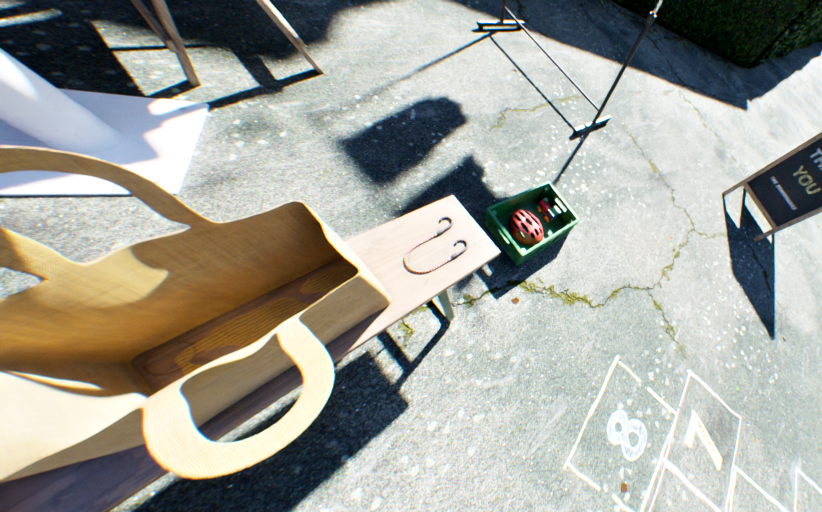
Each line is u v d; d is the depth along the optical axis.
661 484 1.184
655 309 1.607
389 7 1.795
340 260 0.685
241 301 0.573
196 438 0.316
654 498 1.147
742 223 2.489
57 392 0.375
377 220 1.175
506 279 1.302
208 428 0.487
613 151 2.139
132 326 0.434
